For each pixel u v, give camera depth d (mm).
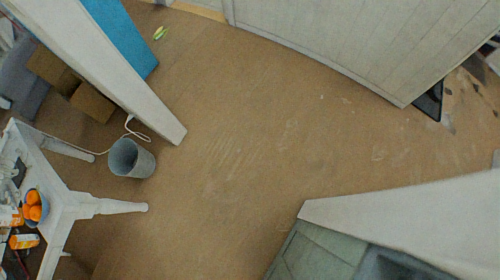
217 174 1324
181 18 1746
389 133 1397
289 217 1245
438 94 1429
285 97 1476
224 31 1673
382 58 1183
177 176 1320
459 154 1343
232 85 1507
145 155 1186
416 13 773
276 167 1334
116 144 1121
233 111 1446
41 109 1507
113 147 1111
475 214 165
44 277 484
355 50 1269
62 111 1487
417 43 918
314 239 748
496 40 772
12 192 541
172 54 1610
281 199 1277
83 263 1123
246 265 1163
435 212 241
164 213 1251
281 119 1427
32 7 251
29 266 456
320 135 1393
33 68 1280
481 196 166
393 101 1443
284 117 1432
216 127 1414
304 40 1457
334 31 1228
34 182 557
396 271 342
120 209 934
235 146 1375
